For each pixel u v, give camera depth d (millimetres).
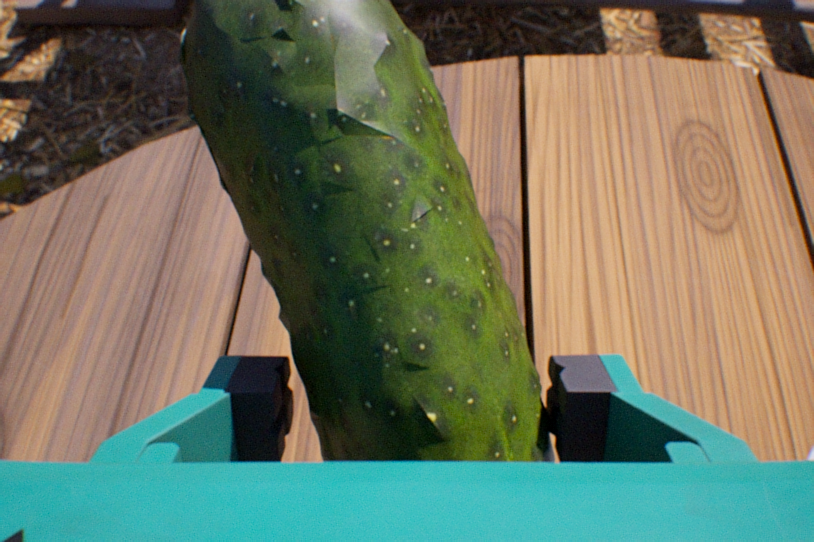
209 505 86
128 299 291
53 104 1211
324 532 82
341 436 128
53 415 264
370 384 119
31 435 260
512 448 124
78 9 1285
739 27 1299
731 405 264
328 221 117
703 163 327
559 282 293
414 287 116
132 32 1309
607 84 356
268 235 127
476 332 120
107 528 83
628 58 366
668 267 297
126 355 278
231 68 117
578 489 88
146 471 94
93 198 320
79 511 86
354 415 123
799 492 86
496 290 129
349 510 85
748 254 300
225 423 128
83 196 321
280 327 283
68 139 1166
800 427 258
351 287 117
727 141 334
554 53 1264
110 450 110
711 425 114
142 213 315
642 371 271
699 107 346
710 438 110
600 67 362
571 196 318
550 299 289
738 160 328
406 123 119
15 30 1324
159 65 1259
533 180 323
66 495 88
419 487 89
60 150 1153
